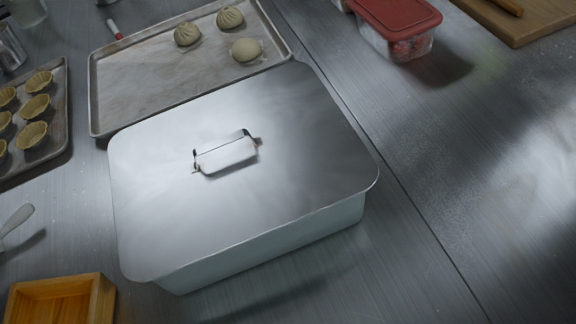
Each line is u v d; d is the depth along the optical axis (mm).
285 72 662
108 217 684
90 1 1227
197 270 529
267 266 577
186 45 935
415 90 729
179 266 484
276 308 537
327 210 531
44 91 944
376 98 735
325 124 578
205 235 504
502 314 473
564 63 701
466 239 543
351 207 548
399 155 650
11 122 881
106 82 922
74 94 928
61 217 704
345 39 854
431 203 587
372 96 739
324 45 854
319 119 585
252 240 521
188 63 901
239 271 570
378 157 655
